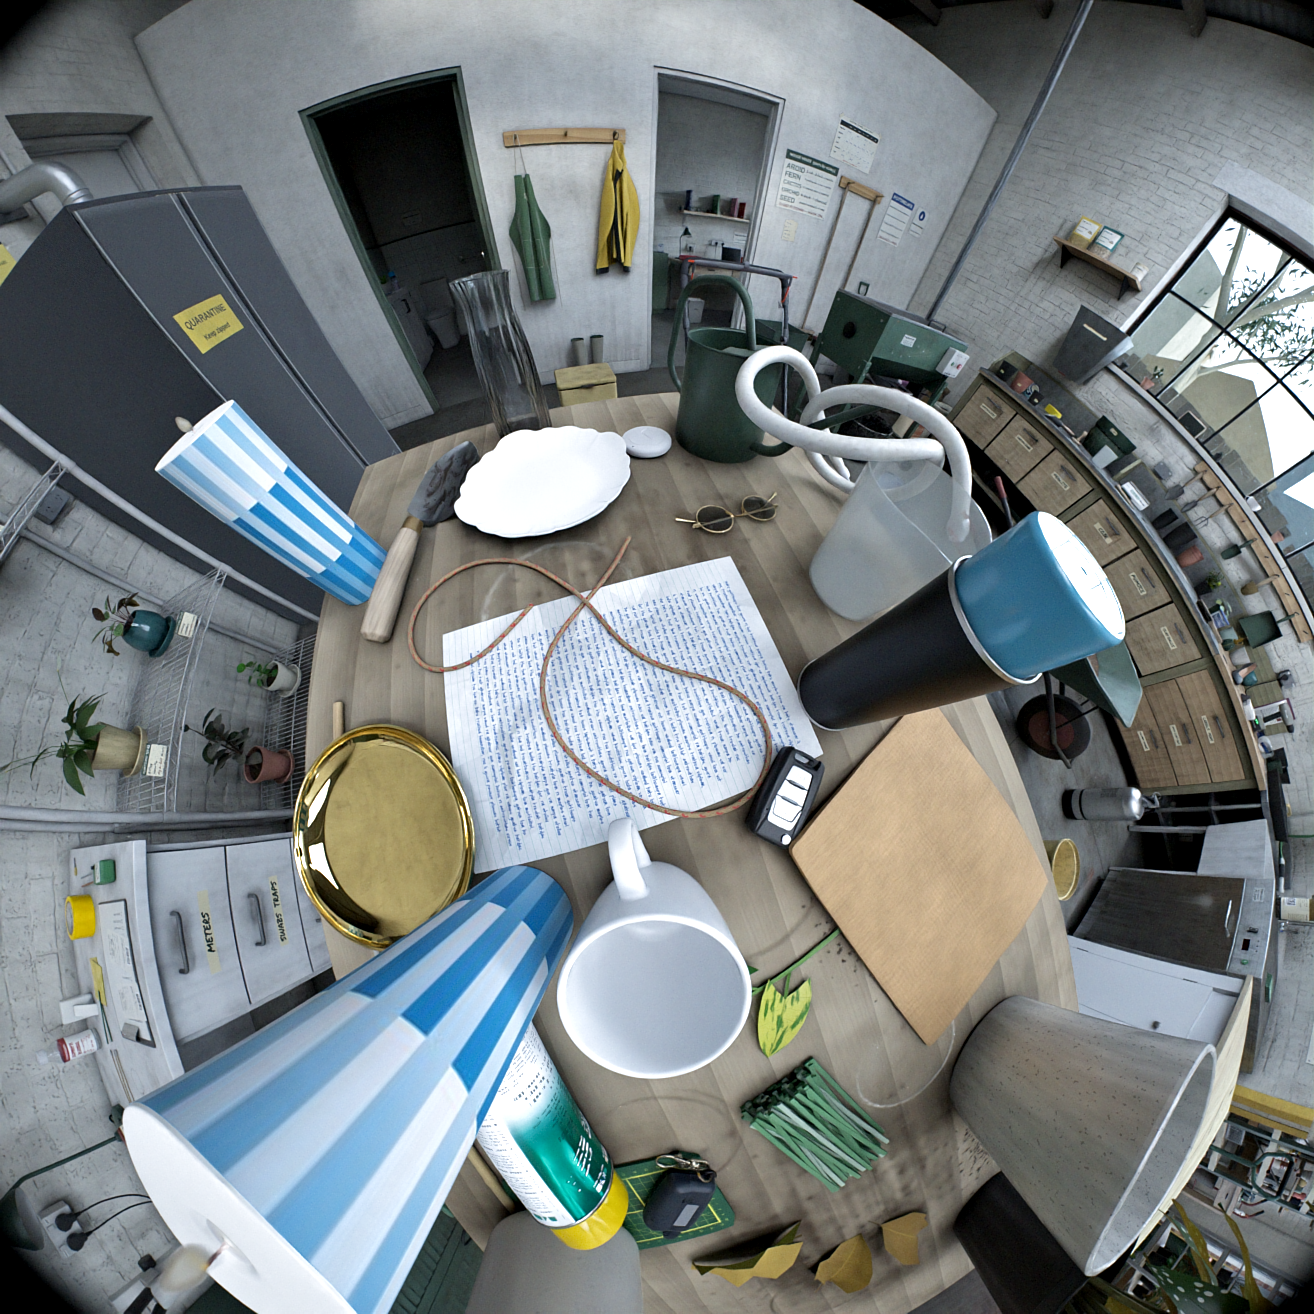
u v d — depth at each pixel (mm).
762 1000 144
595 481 317
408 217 1344
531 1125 67
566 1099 91
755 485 347
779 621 272
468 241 1853
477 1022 58
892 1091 105
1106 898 679
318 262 641
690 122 1221
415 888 157
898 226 1239
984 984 141
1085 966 421
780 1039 133
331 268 712
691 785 211
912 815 204
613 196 953
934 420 169
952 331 1730
